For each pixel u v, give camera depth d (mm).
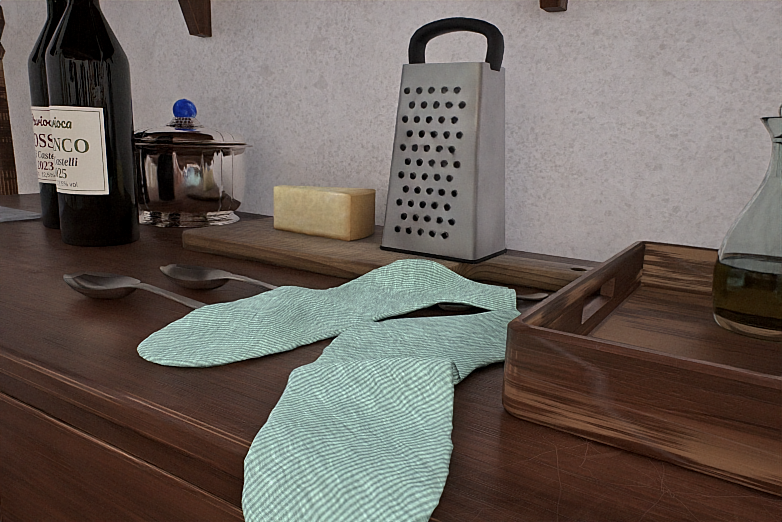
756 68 551
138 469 332
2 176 1064
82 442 359
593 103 630
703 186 588
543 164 668
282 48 840
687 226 601
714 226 589
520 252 684
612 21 608
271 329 367
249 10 861
